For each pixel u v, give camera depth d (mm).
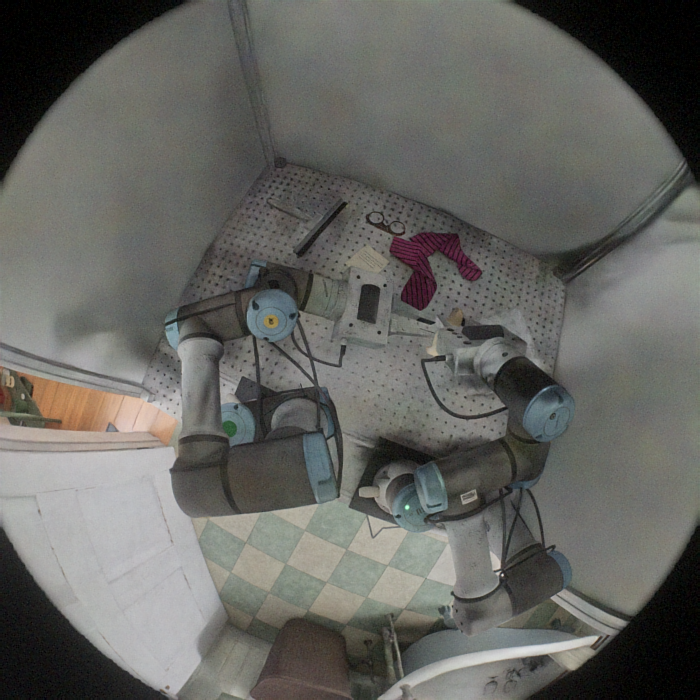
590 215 564
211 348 368
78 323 453
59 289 375
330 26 368
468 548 310
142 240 551
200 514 278
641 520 264
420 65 420
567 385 664
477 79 400
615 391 470
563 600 304
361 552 1359
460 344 419
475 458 336
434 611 1273
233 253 816
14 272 252
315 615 1268
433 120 555
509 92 394
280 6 311
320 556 1351
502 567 333
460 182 709
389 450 691
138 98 319
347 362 757
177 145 498
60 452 685
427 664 792
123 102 294
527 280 815
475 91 431
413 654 924
